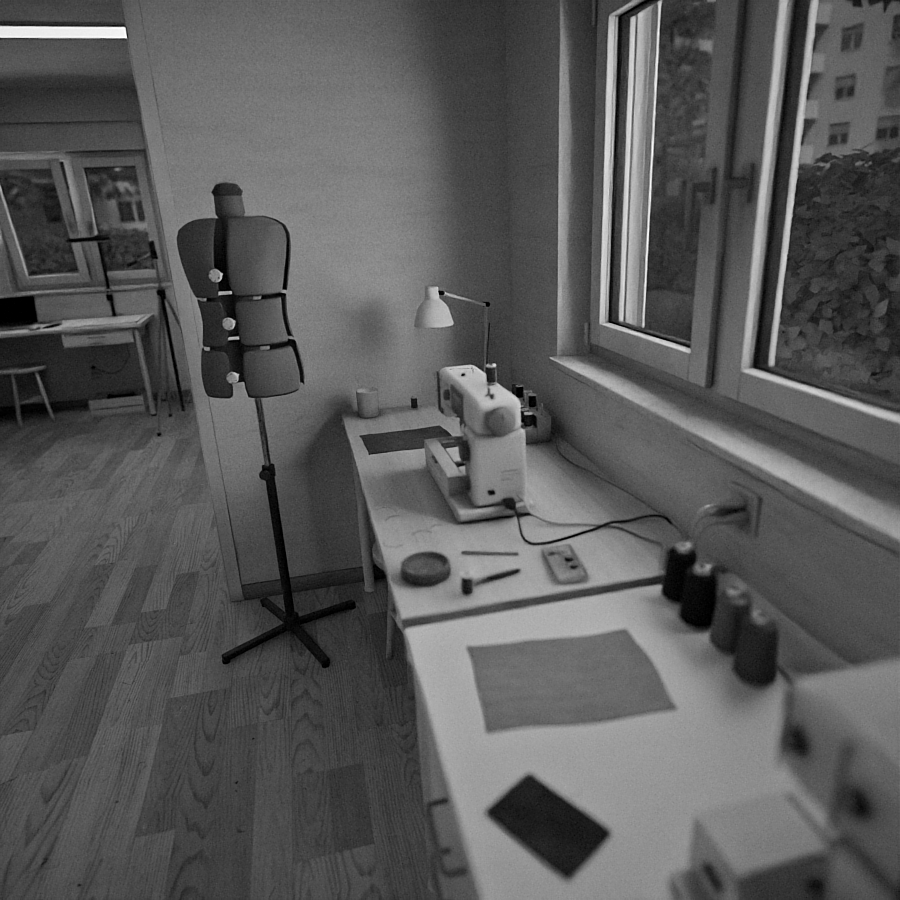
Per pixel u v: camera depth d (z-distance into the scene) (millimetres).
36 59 4131
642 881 716
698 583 1097
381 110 2229
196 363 2342
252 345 1976
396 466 1931
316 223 2295
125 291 5512
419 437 2169
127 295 5525
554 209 2018
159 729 2011
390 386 2541
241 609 2613
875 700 550
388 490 1766
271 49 2102
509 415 1463
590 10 1834
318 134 2209
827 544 1087
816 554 1114
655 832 771
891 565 969
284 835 1644
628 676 1027
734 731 912
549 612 1200
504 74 2279
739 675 993
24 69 4369
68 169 5241
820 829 654
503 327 2568
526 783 841
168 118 2098
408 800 1726
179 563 2992
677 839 762
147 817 1713
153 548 3143
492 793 833
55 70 4438
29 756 1932
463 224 2409
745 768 852
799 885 601
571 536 1464
